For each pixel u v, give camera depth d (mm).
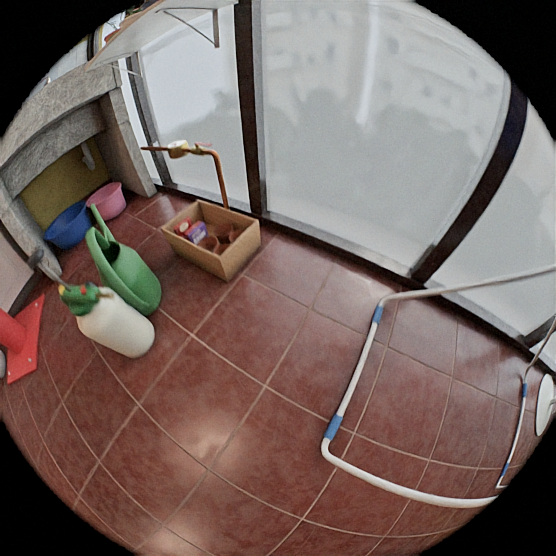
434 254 484
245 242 620
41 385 357
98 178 1010
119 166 890
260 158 587
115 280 380
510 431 252
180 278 644
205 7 163
